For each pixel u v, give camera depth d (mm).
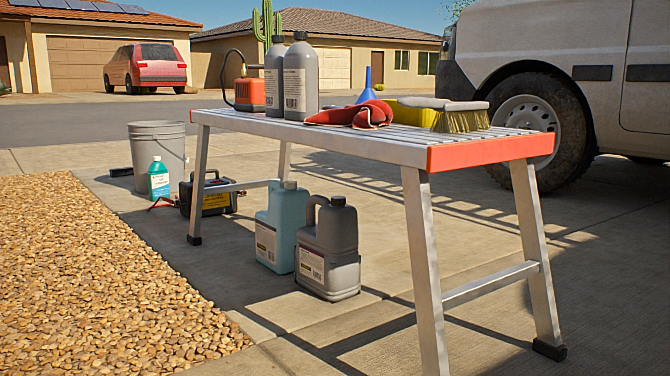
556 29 2331
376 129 1036
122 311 1295
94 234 1938
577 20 2245
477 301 1362
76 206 2325
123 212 2232
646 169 3360
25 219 2104
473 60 2740
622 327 1220
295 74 1213
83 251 1750
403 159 871
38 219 2102
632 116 2112
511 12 2518
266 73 1347
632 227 2044
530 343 1146
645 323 1240
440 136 935
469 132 1011
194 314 1270
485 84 2763
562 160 2399
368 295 1397
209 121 1556
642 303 1351
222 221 2102
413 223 882
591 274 1551
